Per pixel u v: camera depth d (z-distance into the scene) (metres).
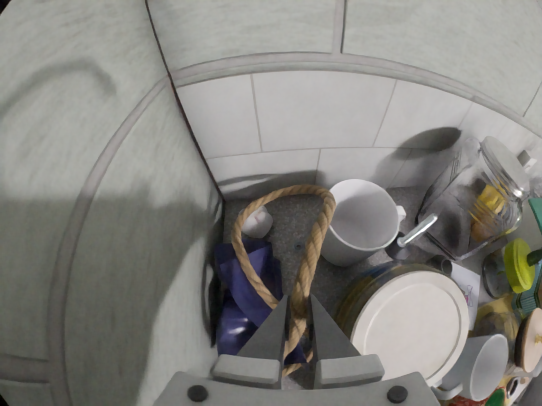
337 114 0.191
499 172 0.118
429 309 0.107
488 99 0.143
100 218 0.073
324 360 0.053
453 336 0.088
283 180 0.287
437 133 0.206
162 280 0.124
